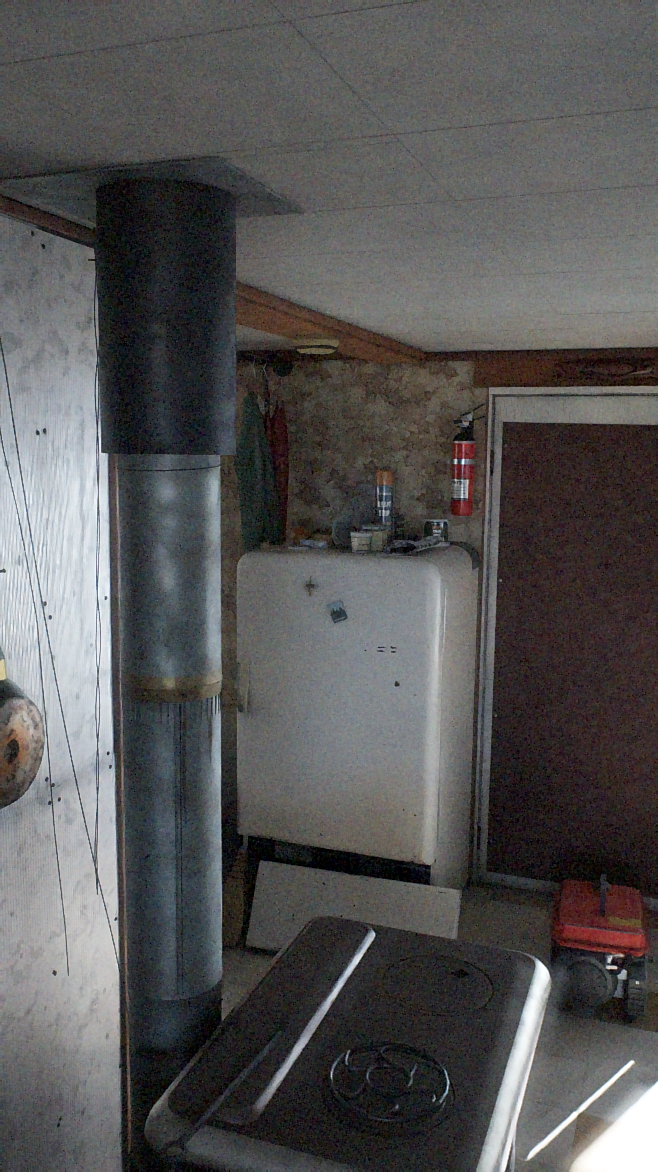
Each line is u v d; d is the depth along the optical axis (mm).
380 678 3210
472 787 3900
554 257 1858
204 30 859
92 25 851
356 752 3270
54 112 1077
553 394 3597
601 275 2041
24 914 1592
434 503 3807
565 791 3766
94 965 1805
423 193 1399
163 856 1486
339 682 3258
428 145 1178
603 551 3602
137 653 1452
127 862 1528
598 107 1040
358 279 2128
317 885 3393
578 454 3589
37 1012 1641
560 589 3674
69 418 1634
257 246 1789
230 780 3753
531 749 3792
